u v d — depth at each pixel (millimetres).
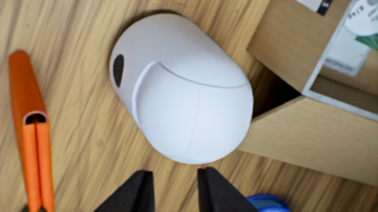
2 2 348
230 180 488
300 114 389
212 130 305
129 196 107
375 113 402
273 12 412
